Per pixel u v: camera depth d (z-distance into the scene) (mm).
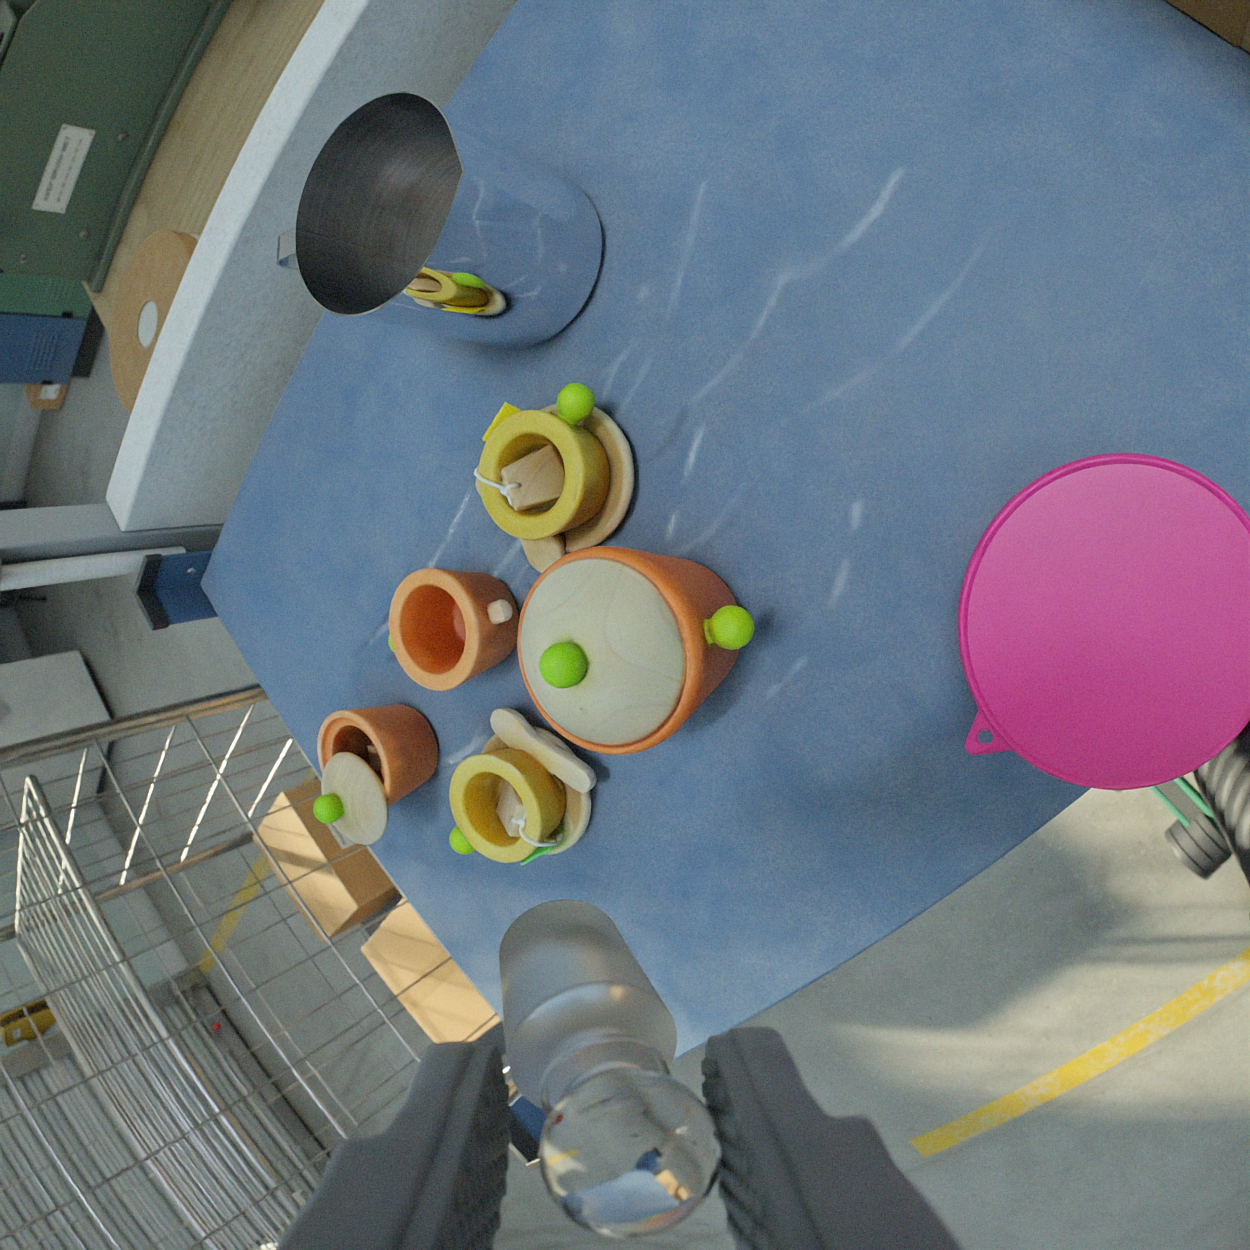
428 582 334
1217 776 590
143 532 464
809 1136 71
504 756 335
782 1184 63
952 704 267
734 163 276
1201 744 147
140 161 575
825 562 285
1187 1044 975
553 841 340
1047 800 252
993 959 1153
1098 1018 1061
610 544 331
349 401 401
